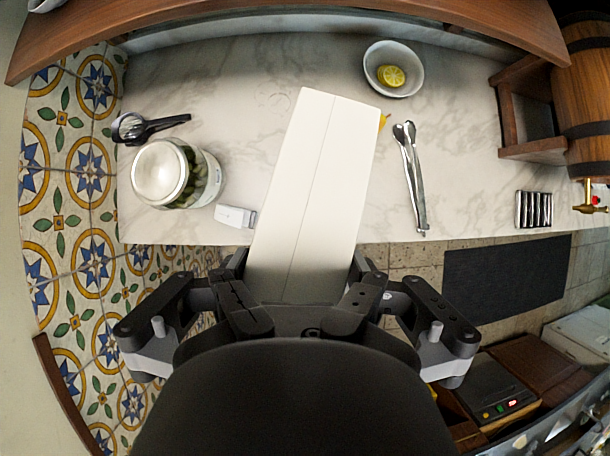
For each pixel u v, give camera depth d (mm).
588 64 226
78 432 264
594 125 253
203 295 124
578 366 873
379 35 532
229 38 532
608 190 573
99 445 310
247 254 168
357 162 166
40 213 310
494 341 1554
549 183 567
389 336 85
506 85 497
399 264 1494
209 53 534
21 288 250
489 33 207
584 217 578
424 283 121
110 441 350
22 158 259
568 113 316
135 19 189
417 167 512
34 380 223
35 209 298
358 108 175
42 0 151
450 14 194
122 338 72
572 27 231
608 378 671
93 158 459
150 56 530
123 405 451
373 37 536
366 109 175
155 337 86
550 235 1504
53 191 343
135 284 624
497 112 551
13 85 200
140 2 185
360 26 501
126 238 562
